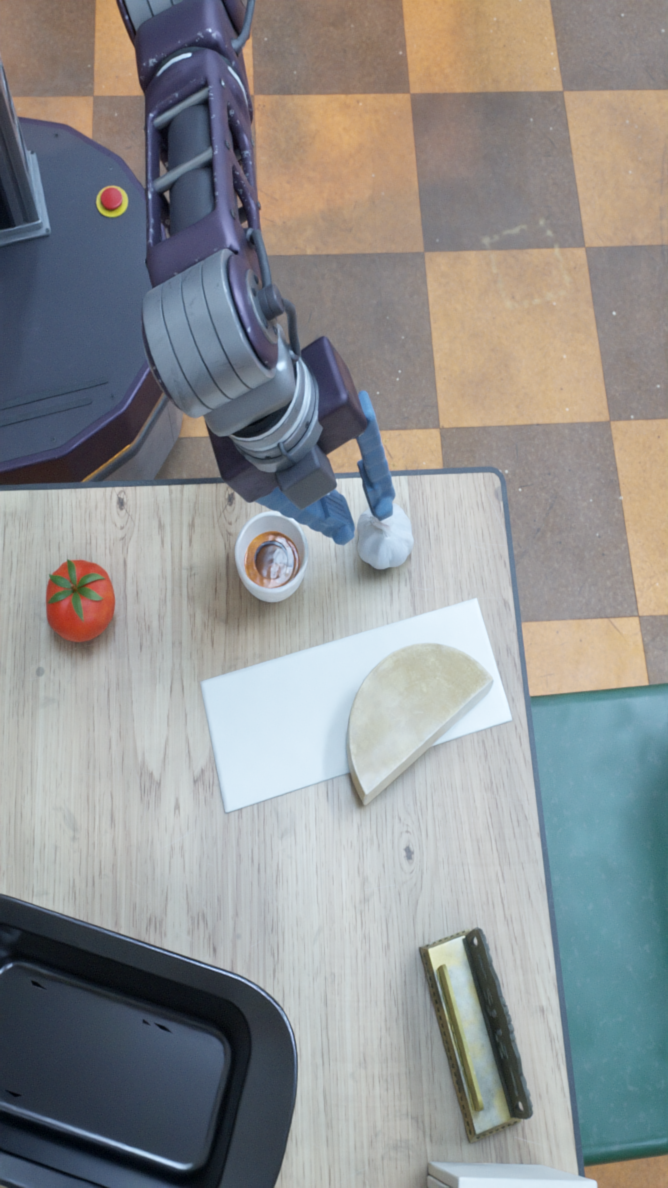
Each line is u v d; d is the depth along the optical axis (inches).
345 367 28.52
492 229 77.30
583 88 81.92
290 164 77.97
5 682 34.30
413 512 37.12
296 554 35.17
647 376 74.21
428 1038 31.74
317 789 33.84
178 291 23.61
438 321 74.57
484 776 34.32
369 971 32.22
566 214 78.12
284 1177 30.34
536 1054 31.80
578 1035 42.69
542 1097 31.44
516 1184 25.38
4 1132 29.08
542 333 74.79
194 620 35.36
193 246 24.85
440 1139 30.91
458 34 82.83
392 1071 31.39
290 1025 28.94
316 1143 30.67
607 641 67.82
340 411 27.25
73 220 62.99
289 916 32.57
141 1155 30.23
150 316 23.68
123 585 35.59
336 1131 30.80
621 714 47.01
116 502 36.52
